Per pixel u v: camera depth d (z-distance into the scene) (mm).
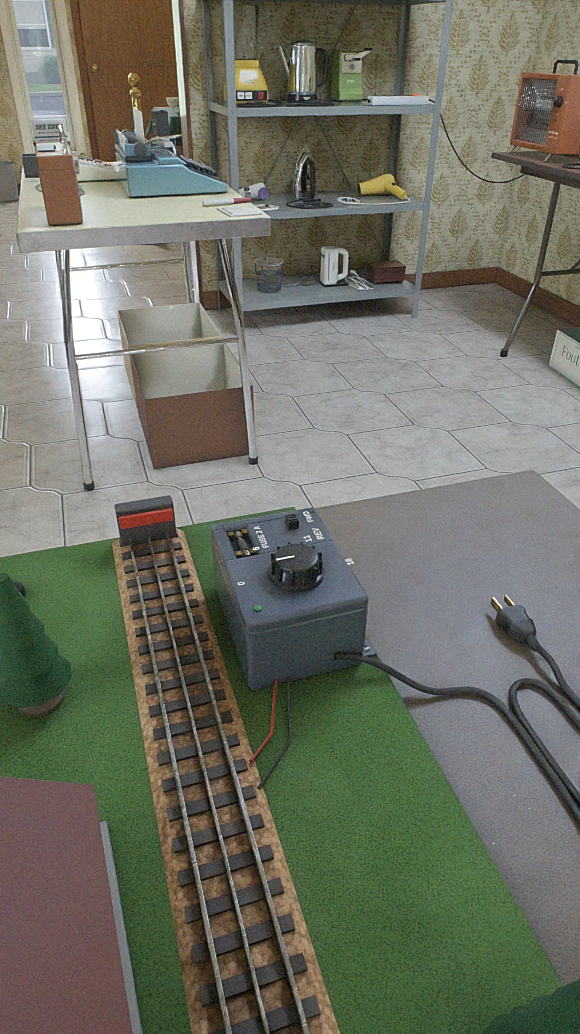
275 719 466
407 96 2713
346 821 405
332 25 2824
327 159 3124
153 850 389
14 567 598
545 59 3082
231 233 1651
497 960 343
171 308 2661
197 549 621
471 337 3053
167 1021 320
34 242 1528
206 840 387
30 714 464
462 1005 326
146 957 343
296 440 2250
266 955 340
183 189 1861
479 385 2624
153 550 608
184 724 453
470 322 3218
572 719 478
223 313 3296
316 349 2917
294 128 3006
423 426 2339
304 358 2833
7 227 4816
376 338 3032
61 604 559
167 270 3913
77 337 3019
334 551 508
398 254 3496
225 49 2418
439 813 409
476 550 642
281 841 394
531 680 505
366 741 452
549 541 655
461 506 703
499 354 2888
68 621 543
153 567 590
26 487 2003
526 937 352
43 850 310
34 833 315
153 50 5538
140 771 432
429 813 409
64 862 311
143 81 5645
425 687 493
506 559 631
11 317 3236
